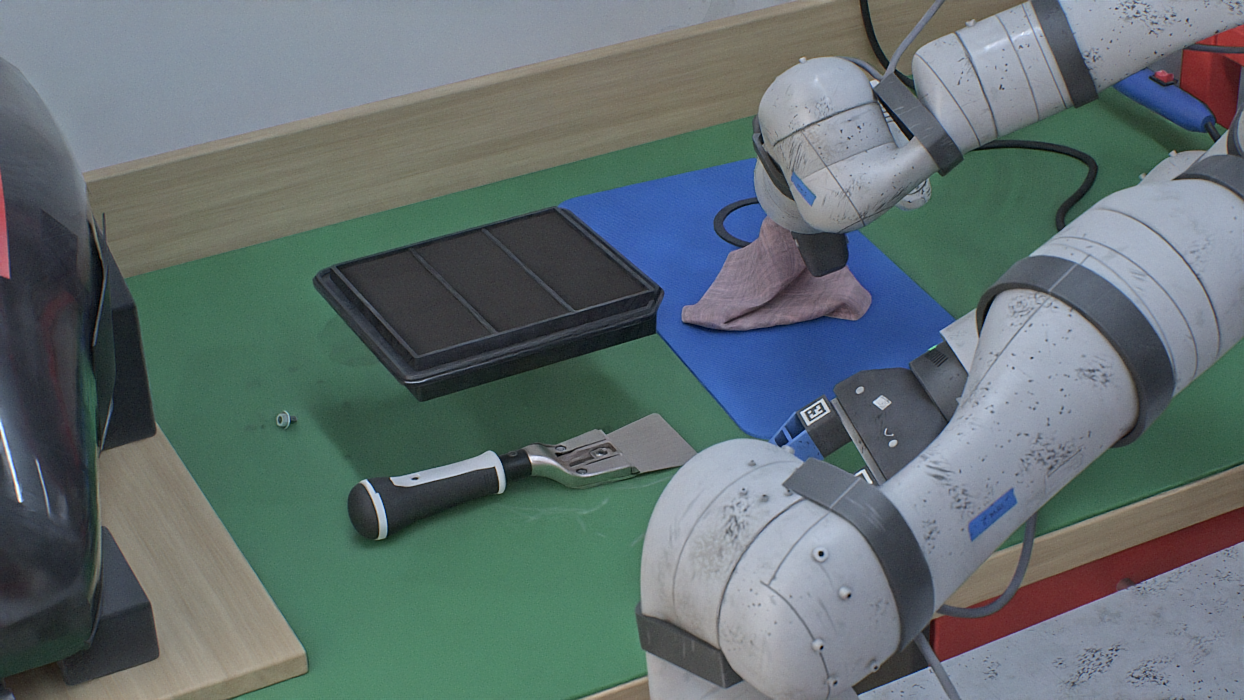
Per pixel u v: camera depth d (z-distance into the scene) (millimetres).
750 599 992
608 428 1680
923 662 1607
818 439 1533
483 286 1587
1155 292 1063
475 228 1655
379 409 1710
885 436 1477
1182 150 2016
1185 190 1094
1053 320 1053
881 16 2116
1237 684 1411
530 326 1530
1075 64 1415
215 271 1891
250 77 1892
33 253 1440
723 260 1871
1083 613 1474
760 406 1690
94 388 1465
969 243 1890
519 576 1535
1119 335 1050
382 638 1485
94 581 1378
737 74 2073
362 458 1657
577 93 2005
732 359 1745
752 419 1676
